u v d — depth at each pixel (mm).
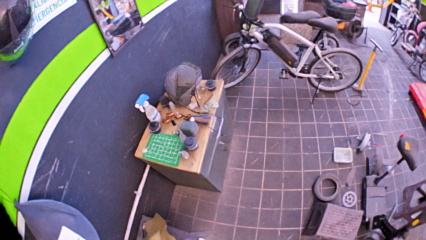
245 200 1112
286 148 1398
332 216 732
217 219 1011
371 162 1099
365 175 1034
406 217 493
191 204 1110
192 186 1137
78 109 468
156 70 1058
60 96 376
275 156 1360
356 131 1370
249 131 1580
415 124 1179
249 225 956
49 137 301
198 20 1700
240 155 1410
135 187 764
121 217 576
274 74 2122
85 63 502
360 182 1006
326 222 713
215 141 986
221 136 1121
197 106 998
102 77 609
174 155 770
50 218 126
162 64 1126
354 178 1051
